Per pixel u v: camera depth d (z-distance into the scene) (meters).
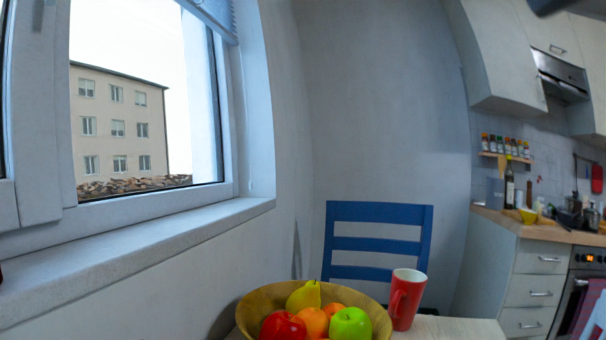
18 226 0.276
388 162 1.100
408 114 0.971
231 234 0.505
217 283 0.473
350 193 1.266
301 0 1.128
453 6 0.461
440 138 0.884
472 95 0.649
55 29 0.293
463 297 0.803
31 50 0.256
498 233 0.532
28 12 0.238
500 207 0.588
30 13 0.240
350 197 1.270
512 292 0.399
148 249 0.318
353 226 1.286
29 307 0.198
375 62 1.003
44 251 0.315
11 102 0.251
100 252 0.299
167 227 0.418
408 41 0.840
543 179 0.380
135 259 0.301
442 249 0.969
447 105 0.809
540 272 0.274
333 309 0.422
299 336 0.345
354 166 1.223
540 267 0.276
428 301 1.042
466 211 0.850
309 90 1.276
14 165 0.266
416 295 0.358
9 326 0.183
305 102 1.206
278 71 0.772
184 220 0.469
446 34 0.660
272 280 0.785
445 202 0.929
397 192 1.099
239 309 0.444
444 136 0.866
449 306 0.952
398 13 0.809
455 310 0.868
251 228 0.593
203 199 0.641
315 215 1.416
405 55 0.882
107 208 0.409
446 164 0.891
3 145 0.279
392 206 0.728
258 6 0.630
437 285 1.002
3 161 0.282
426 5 0.664
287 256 0.934
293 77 0.975
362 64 1.052
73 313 0.235
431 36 0.734
